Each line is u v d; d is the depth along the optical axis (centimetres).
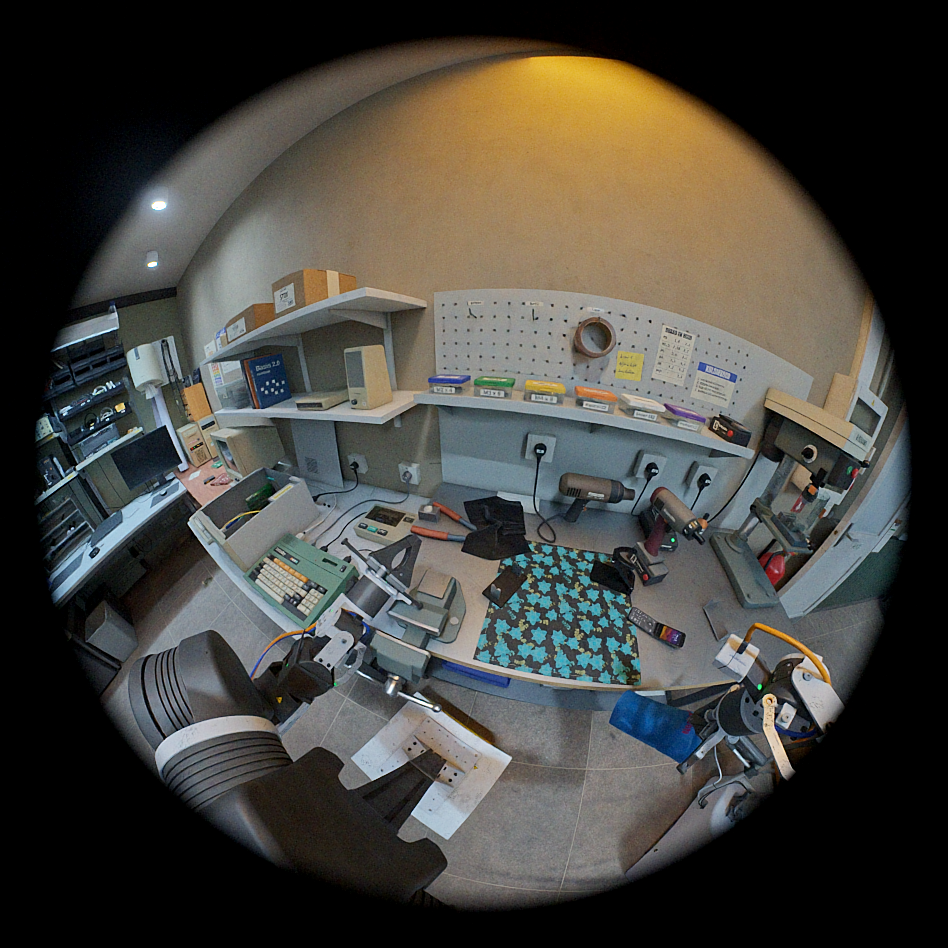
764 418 39.7
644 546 52.0
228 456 81.5
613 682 30.6
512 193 35.7
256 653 81.6
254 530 57.8
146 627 54.6
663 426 42.9
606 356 51.6
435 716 49.0
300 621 44.7
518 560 58.6
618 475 67.6
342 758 50.1
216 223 43.8
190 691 5.0
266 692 16.9
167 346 80.1
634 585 49.2
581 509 64.7
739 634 29.6
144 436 75.9
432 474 93.0
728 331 35.9
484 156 29.7
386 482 103.9
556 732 66.0
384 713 73.2
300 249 53.9
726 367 39.6
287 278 38.9
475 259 48.9
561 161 26.5
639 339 46.3
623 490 56.8
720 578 45.0
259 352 85.9
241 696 8.0
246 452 83.4
